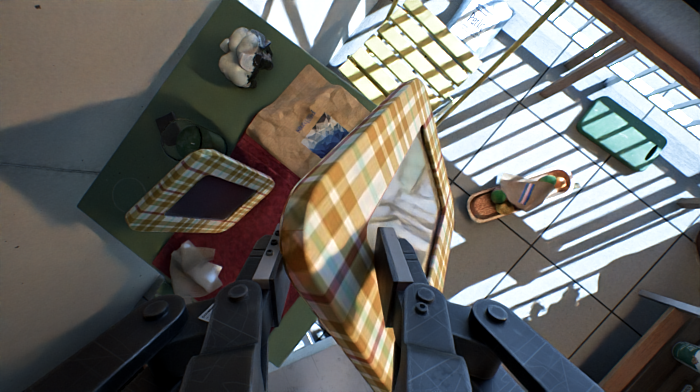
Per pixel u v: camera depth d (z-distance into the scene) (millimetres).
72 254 744
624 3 741
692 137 1165
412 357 51
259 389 53
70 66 452
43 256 669
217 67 542
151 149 552
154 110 550
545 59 1189
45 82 439
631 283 1191
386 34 775
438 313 67
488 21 1119
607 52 863
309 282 85
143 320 60
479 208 1192
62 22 407
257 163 537
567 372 55
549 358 57
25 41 388
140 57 535
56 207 607
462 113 1212
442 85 770
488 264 1220
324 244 89
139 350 54
